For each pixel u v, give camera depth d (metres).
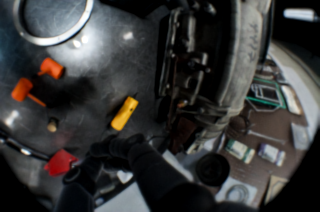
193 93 0.238
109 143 0.062
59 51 0.114
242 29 0.132
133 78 0.273
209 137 0.244
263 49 0.460
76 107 0.155
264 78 0.503
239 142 0.284
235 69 0.163
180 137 0.248
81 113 0.165
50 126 0.057
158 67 0.350
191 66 0.209
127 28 0.224
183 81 0.242
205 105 0.221
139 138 0.059
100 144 0.063
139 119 0.324
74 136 0.145
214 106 0.201
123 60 0.237
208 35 0.202
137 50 0.265
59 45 0.111
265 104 0.334
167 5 0.321
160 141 0.518
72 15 0.114
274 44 0.803
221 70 0.176
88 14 0.129
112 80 0.223
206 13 0.179
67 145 0.123
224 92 0.172
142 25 0.257
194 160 0.350
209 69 0.165
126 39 0.230
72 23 0.120
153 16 0.281
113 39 0.203
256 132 0.251
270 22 0.277
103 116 0.213
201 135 0.215
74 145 0.140
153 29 0.294
